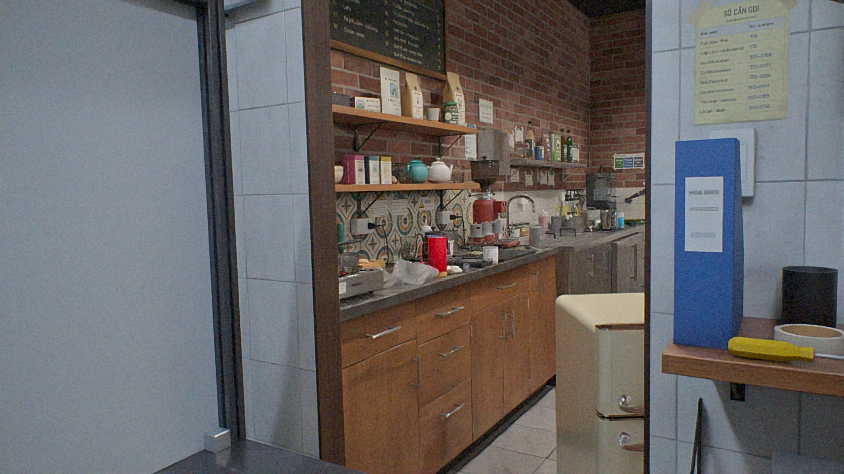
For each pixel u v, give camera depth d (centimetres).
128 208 106.6
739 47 104.4
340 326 173.1
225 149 120.5
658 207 114.0
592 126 612.1
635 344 167.8
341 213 274.2
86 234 100.2
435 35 342.8
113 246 104.3
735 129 103.4
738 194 90.7
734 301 88.1
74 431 99.1
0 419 89.5
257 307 176.9
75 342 99.0
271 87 166.4
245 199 175.8
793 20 100.0
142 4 108.2
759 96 103.4
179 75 115.2
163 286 113.1
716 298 86.3
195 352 119.6
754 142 102.1
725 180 84.4
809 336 89.6
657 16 111.3
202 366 121.2
